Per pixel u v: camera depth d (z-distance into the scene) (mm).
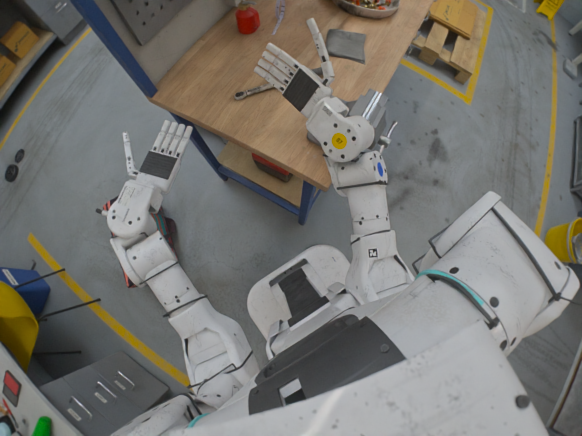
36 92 1762
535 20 1970
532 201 1541
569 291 150
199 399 297
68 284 1445
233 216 1524
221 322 471
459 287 148
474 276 153
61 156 1619
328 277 1091
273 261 1478
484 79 1735
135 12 473
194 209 1533
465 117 1656
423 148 1603
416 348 140
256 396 160
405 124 1635
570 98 1749
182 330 434
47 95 1746
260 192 1331
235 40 730
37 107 1725
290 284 942
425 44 1616
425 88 1696
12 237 1503
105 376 1048
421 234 1502
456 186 1557
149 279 414
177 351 1382
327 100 427
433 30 1652
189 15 629
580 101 1726
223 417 159
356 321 188
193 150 1602
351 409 57
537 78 1773
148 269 418
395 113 1650
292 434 56
